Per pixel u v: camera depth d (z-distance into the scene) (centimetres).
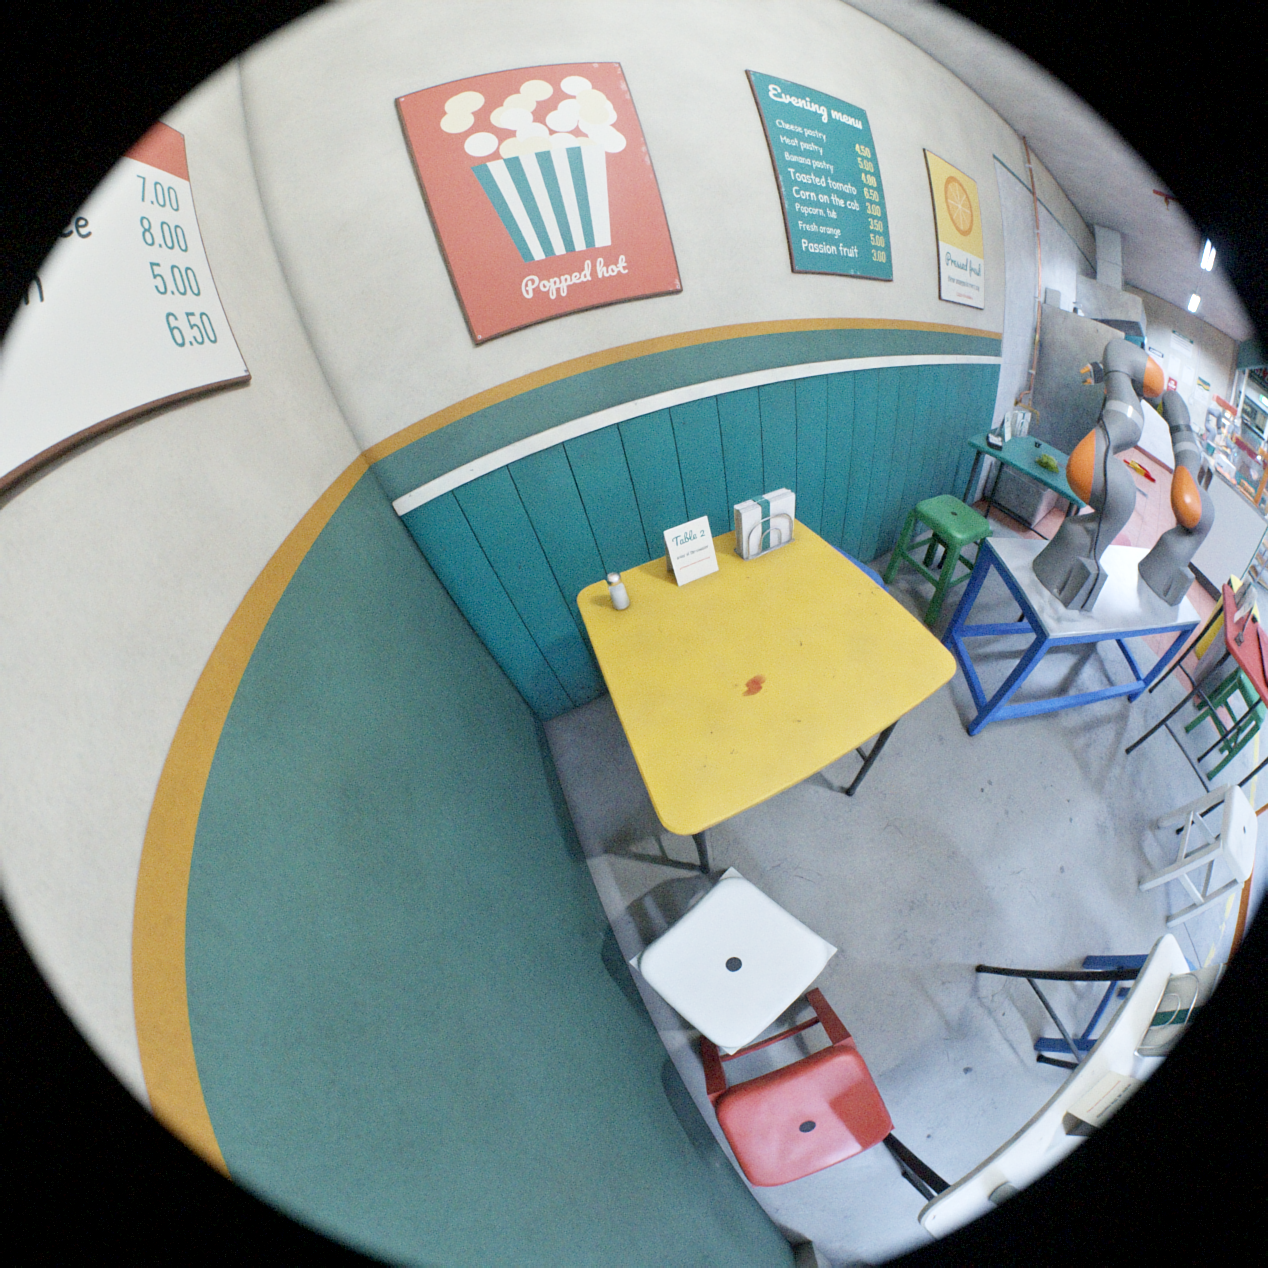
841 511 141.0
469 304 58.8
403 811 40.6
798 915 83.2
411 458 76.1
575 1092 26.7
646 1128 27.6
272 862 17.9
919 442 132.9
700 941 54.8
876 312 87.9
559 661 133.9
